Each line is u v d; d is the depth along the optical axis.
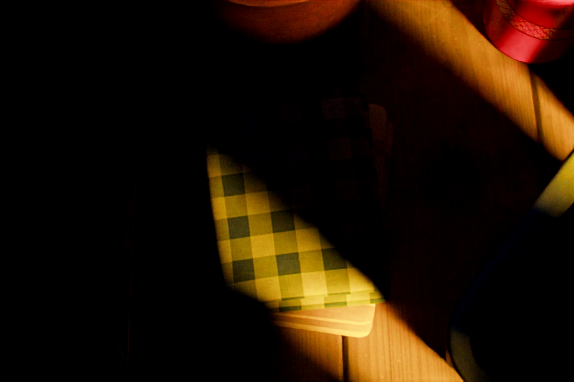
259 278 0.458
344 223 0.468
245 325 0.502
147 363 0.497
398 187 0.529
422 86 0.552
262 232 0.468
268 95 0.496
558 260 0.505
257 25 0.455
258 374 0.492
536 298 0.498
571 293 0.498
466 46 0.561
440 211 0.523
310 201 0.473
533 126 0.540
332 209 0.471
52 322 1.285
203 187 0.533
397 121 0.544
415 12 0.571
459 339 0.361
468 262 0.511
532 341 0.489
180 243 0.521
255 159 0.484
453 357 0.355
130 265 0.518
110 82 1.422
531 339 0.490
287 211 0.471
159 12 0.578
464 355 0.360
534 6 0.486
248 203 0.475
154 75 0.561
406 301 0.504
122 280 1.304
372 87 0.553
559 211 0.391
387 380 0.489
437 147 0.537
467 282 0.507
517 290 0.500
